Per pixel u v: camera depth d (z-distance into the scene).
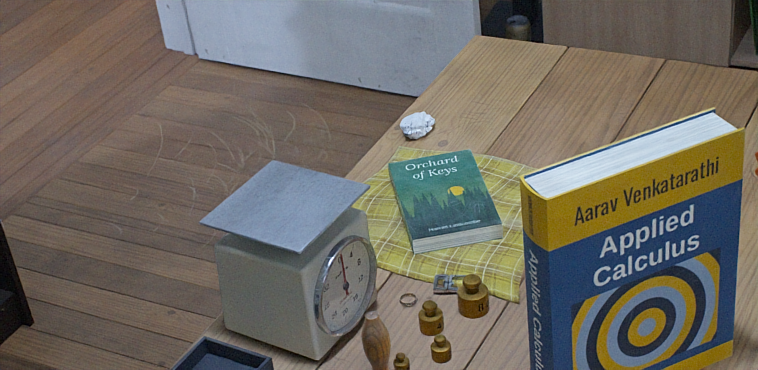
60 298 2.742
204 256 2.814
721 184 1.152
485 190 1.534
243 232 1.281
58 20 3.974
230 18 3.471
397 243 1.499
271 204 1.319
